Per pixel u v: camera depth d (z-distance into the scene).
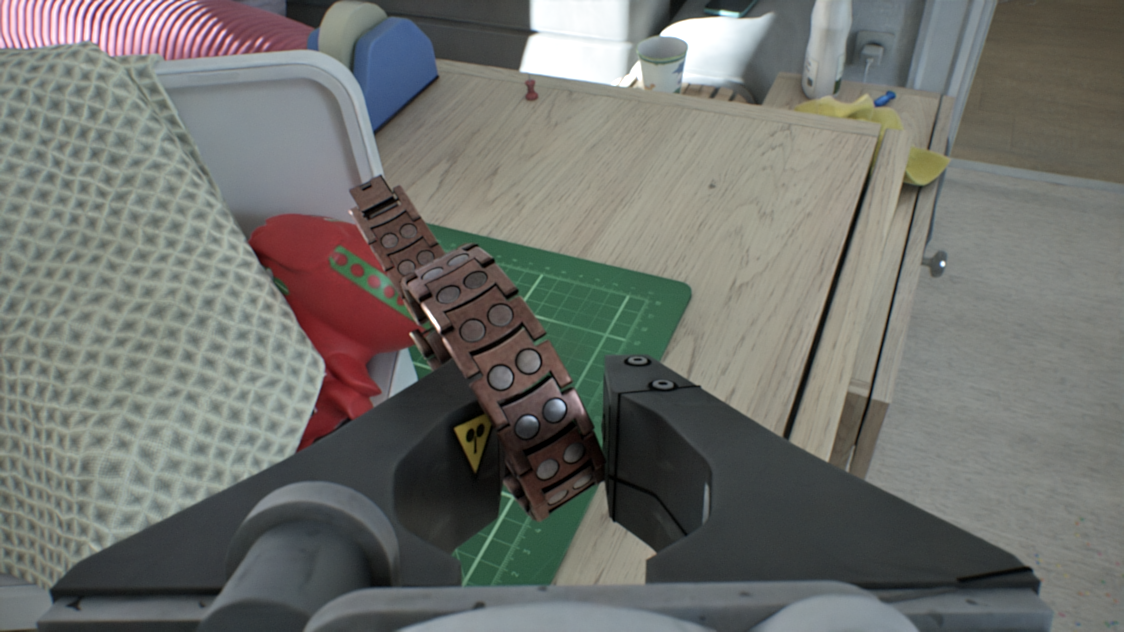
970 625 0.079
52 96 0.279
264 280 0.281
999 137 1.992
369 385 0.288
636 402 0.132
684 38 1.310
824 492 0.101
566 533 0.307
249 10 1.249
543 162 0.503
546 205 0.469
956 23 1.638
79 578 0.082
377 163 0.320
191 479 0.246
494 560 0.301
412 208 0.200
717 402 0.132
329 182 0.324
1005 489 1.273
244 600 0.062
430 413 0.126
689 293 0.400
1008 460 1.312
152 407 0.245
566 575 0.297
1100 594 1.139
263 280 0.280
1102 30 2.355
